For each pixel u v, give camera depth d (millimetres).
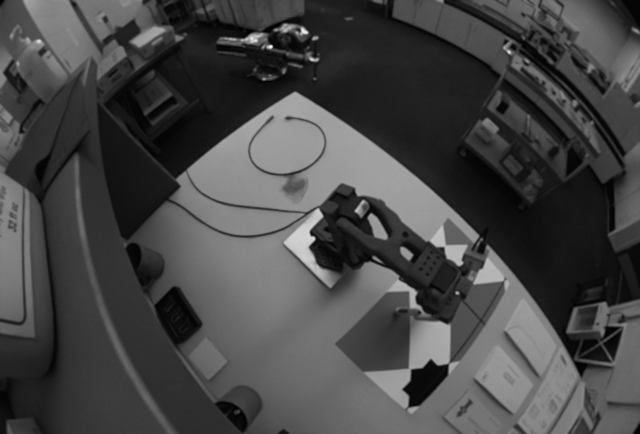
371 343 433
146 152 445
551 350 339
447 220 516
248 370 426
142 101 1544
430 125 1631
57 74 141
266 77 1884
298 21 2496
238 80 1999
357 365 418
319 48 2141
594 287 849
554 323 979
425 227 515
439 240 500
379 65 1963
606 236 1103
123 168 412
